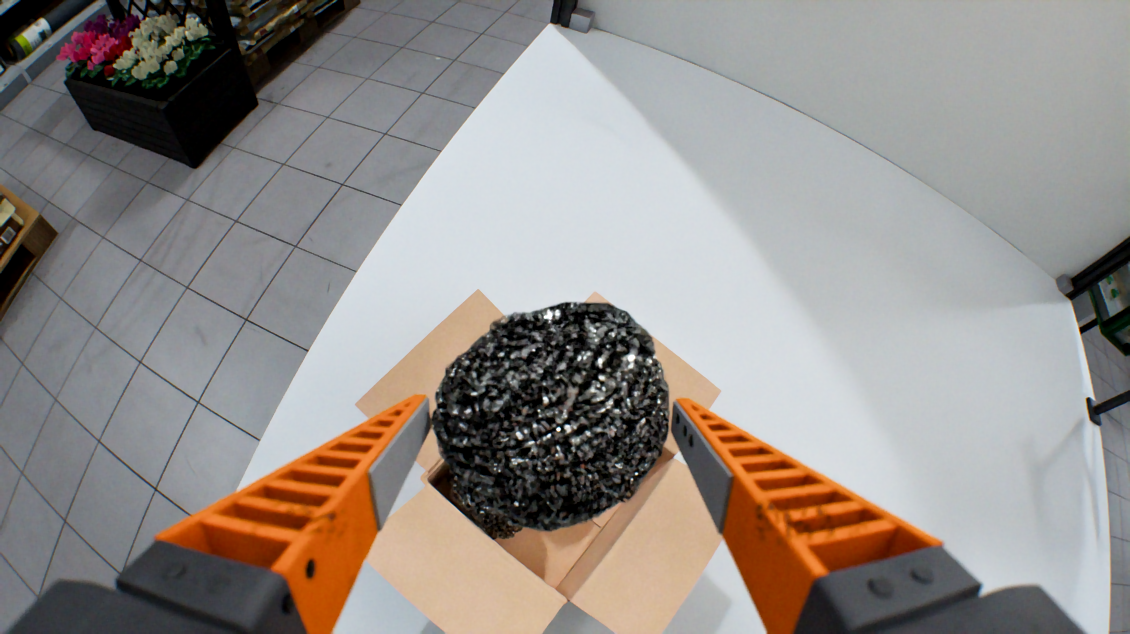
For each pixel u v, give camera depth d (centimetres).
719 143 72.9
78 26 169.8
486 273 53.2
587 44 80.7
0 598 57.4
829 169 76.9
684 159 69.0
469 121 64.7
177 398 107.2
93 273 116.0
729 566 42.2
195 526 6.2
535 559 39.3
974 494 50.7
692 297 56.9
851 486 48.5
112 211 128.6
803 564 6.3
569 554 40.0
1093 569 46.7
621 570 32.4
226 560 5.5
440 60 195.8
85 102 125.0
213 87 135.6
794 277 62.0
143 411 102.3
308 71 180.0
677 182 66.2
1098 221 66.0
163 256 125.9
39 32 143.2
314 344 45.3
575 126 68.0
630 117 71.6
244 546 6.4
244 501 7.3
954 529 47.6
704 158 70.1
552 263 55.5
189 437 103.4
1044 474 54.8
